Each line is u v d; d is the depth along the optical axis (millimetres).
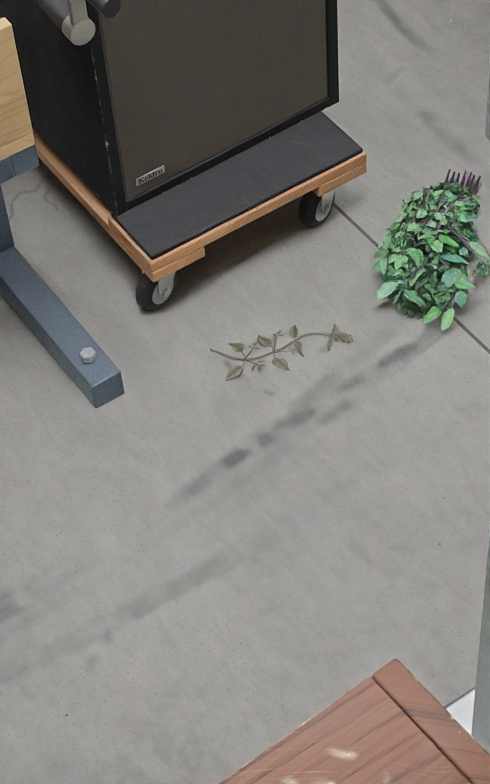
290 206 2702
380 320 2537
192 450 2402
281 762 782
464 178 2704
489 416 2411
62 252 2666
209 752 2102
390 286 2511
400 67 2900
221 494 2351
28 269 2576
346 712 796
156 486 2366
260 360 2489
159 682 2168
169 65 2359
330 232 2660
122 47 2286
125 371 2502
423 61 2906
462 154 2755
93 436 2428
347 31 2969
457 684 2142
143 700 2153
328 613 2219
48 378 2502
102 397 2450
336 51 2542
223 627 2215
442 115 2817
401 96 2853
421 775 774
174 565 2280
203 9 2330
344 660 2173
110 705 2151
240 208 2484
